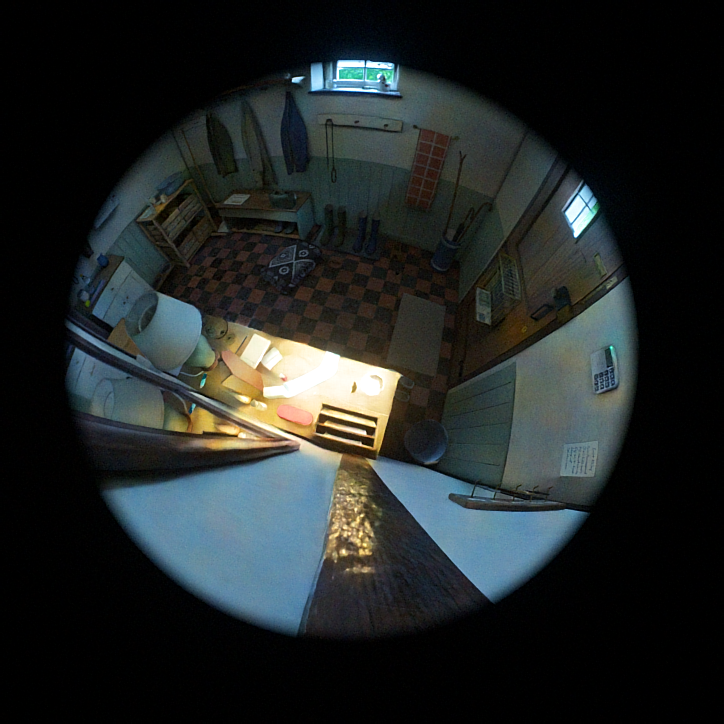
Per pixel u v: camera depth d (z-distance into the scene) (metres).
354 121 1.208
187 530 0.079
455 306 2.127
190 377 1.004
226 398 0.975
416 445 1.654
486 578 0.092
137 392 0.266
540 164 0.752
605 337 0.419
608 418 0.348
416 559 0.121
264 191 2.126
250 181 2.048
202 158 1.724
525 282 1.006
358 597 0.069
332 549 0.117
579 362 0.531
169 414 0.265
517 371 0.924
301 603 0.060
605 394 0.383
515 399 0.879
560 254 0.702
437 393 1.816
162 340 0.611
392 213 2.091
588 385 0.467
